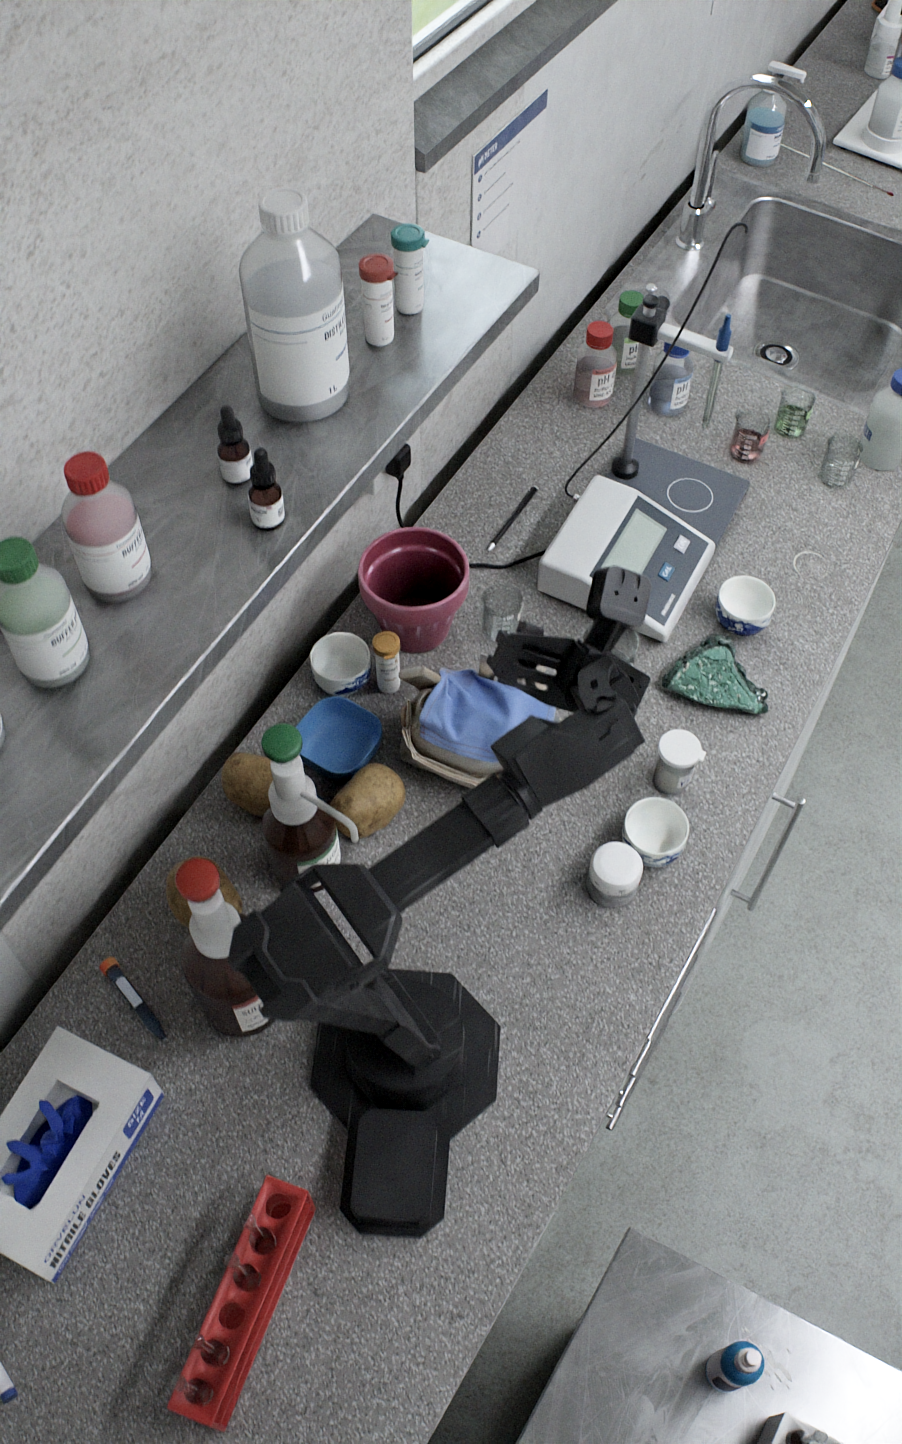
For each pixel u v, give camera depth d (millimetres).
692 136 2350
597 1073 1383
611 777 1594
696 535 1768
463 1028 1347
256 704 1730
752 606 1739
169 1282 1251
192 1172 1315
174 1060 1384
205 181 1119
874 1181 2189
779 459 1910
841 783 2651
